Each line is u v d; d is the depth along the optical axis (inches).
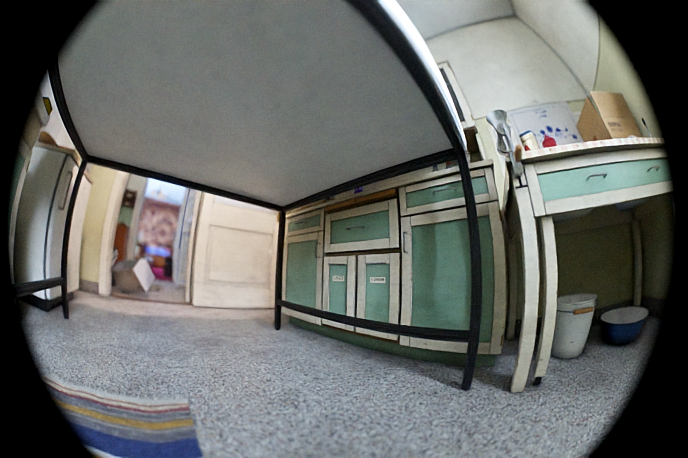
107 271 35.25
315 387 22.64
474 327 20.21
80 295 21.23
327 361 31.97
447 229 30.70
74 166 14.13
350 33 11.18
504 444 6.42
